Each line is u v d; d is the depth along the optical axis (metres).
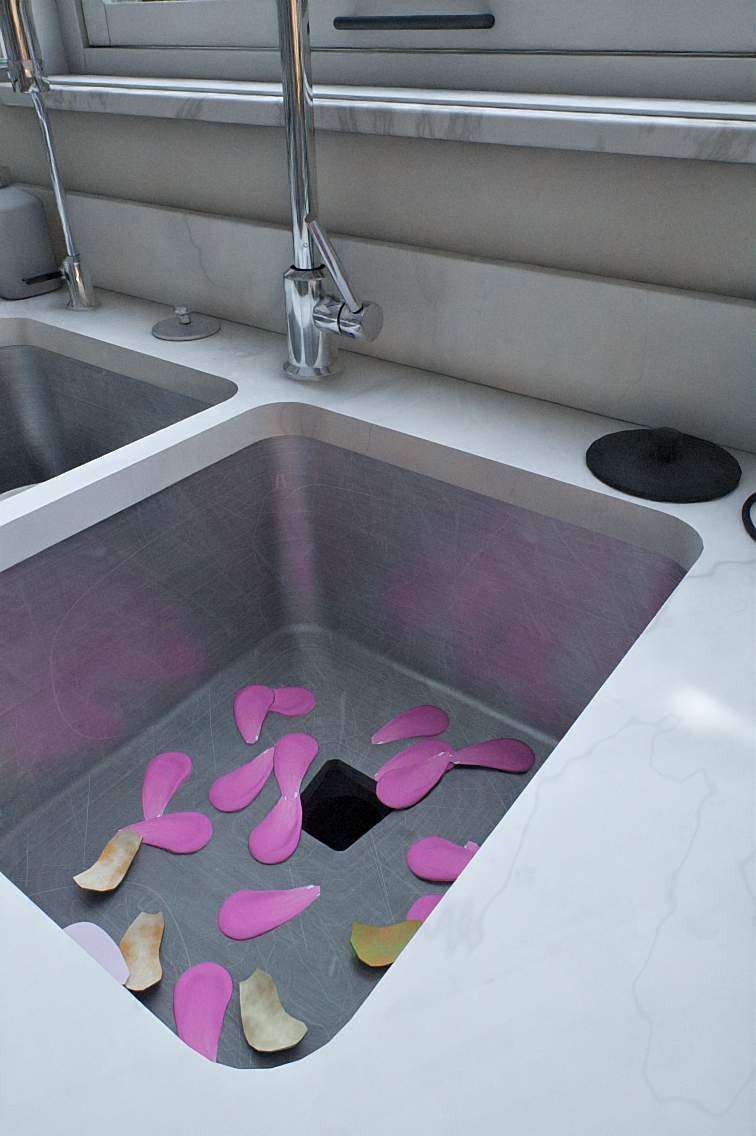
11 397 0.904
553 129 0.547
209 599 0.687
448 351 0.692
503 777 0.629
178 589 0.654
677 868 0.299
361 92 0.676
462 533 0.625
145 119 0.811
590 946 0.274
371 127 0.629
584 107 0.557
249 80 0.810
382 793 0.614
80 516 0.554
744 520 0.495
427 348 0.704
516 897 0.290
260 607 0.745
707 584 0.446
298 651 0.757
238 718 0.683
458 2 0.660
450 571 0.649
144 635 0.639
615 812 0.320
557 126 0.545
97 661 0.608
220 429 0.634
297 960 0.510
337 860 0.571
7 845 0.582
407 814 0.602
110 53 0.906
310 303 0.668
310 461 0.693
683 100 0.580
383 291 0.705
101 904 0.543
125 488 0.578
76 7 0.908
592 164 0.571
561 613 0.599
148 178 0.847
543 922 0.282
